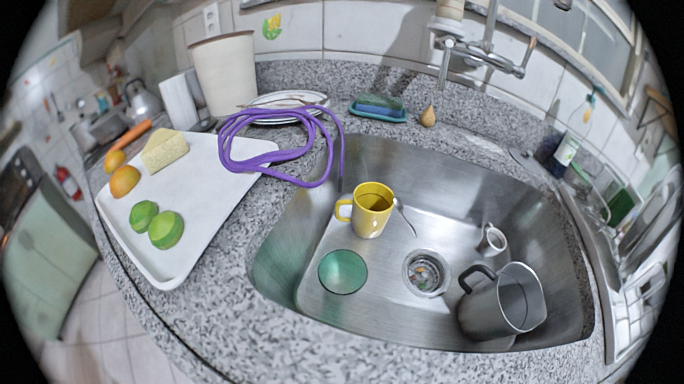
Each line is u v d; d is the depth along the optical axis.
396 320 0.273
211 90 0.335
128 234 0.150
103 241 0.130
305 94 0.415
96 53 0.420
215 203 0.198
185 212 0.185
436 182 0.383
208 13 0.353
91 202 0.172
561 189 0.225
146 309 0.096
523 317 0.180
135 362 0.389
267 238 0.209
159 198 0.198
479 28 0.231
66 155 0.517
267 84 0.475
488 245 0.322
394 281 0.327
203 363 0.082
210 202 0.199
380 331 0.259
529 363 0.066
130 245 0.134
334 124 0.341
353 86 0.411
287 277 0.281
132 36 0.436
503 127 0.326
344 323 0.269
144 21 0.352
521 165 0.285
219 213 0.188
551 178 0.264
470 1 0.207
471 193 0.363
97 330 0.375
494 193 0.338
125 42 0.468
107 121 0.387
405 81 0.361
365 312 0.286
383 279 0.330
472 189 0.356
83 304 0.427
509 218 0.351
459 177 0.353
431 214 0.431
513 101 0.296
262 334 0.111
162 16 0.338
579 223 0.160
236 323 0.114
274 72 0.443
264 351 0.102
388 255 0.366
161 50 0.488
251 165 0.210
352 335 0.115
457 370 0.085
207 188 0.215
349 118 0.363
